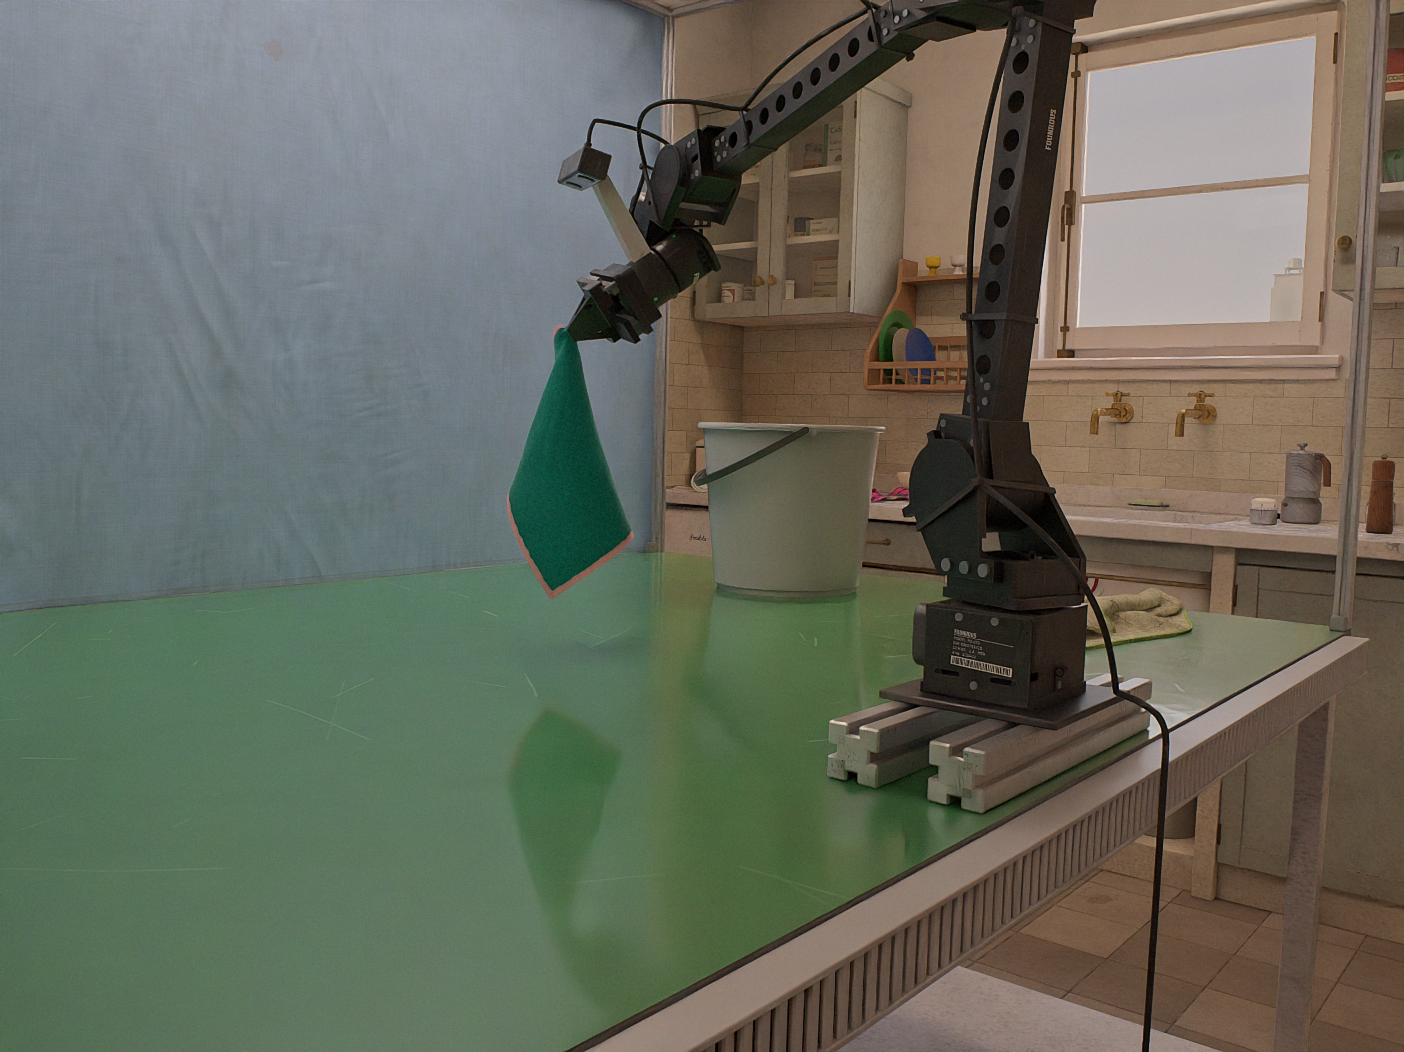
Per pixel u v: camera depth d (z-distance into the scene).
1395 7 2.697
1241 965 2.456
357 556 1.784
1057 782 0.824
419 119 1.812
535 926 0.567
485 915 0.578
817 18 4.050
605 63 2.103
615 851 0.670
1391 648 2.545
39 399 1.421
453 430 1.908
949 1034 1.693
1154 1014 2.240
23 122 1.380
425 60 1.812
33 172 1.394
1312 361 3.103
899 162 3.824
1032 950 2.514
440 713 0.976
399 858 0.650
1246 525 2.846
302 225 1.673
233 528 1.624
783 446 1.643
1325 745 1.523
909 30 0.941
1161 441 3.388
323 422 1.726
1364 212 1.489
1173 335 3.414
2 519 1.396
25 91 1.379
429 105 1.824
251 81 1.598
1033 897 0.715
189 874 0.617
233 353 1.607
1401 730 2.540
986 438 0.873
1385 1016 2.241
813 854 0.673
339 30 1.696
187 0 1.523
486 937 0.553
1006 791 0.774
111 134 1.462
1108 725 0.922
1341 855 2.626
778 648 1.305
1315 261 3.167
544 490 1.251
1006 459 0.880
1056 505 0.902
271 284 1.642
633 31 2.153
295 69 1.644
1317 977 2.408
